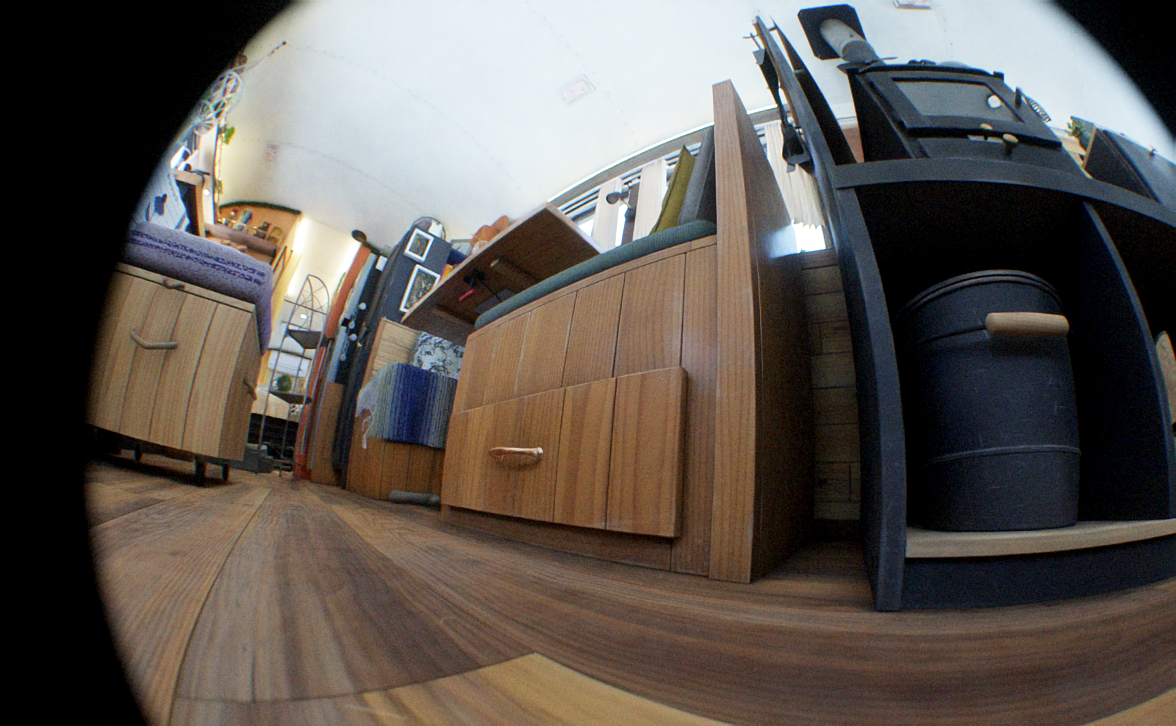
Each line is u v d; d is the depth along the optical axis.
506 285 0.953
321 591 0.125
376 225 1.657
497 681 0.101
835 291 0.822
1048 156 0.164
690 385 0.380
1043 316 0.165
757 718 0.092
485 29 0.573
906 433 0.689
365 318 1.478
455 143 1.201
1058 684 0.057
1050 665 0.071
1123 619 0.066
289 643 0.066
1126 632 0.054
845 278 0.523
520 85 0.941
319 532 0.260
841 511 0.751
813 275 0.856
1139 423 0.116
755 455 0.324
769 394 0.385
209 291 0.184
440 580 0.215
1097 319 0.159
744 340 0.344
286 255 1.362
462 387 0.646
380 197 1.419
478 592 0.206
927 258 0.315
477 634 0.139
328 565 0.170
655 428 0.370
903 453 0.208
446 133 1.118
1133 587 0.090
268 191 0.775
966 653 0.111
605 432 0.403
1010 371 0.204
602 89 1.012
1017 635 0.111
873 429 0.282
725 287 0.364
